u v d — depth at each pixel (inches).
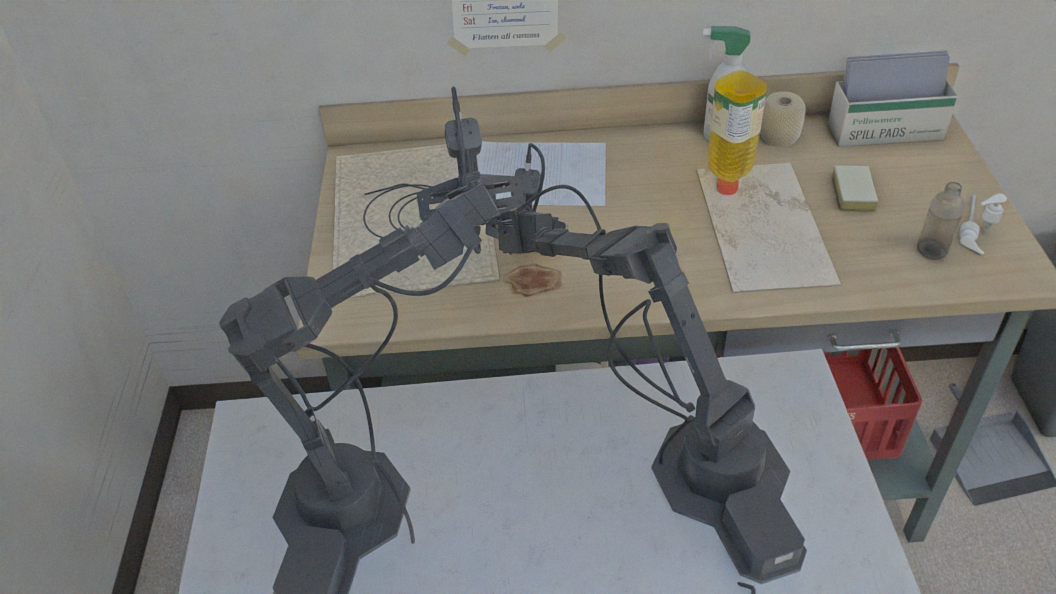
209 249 92.78
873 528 57.13
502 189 53.38
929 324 70.77
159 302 97.39
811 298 68.05
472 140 51.45
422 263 72.38
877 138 80.17
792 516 57.97
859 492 58.95
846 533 56.98
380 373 72.64
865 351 96.31
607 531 57.82
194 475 102.47
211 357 103.48
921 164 78.41
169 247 92.35
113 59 78.08
